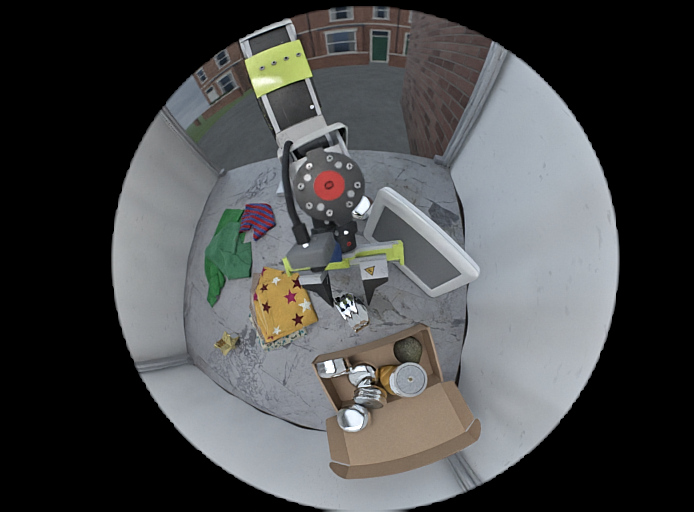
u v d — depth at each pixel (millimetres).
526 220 163
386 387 255
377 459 117
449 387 221
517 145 143
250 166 468
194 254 381
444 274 269
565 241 85
